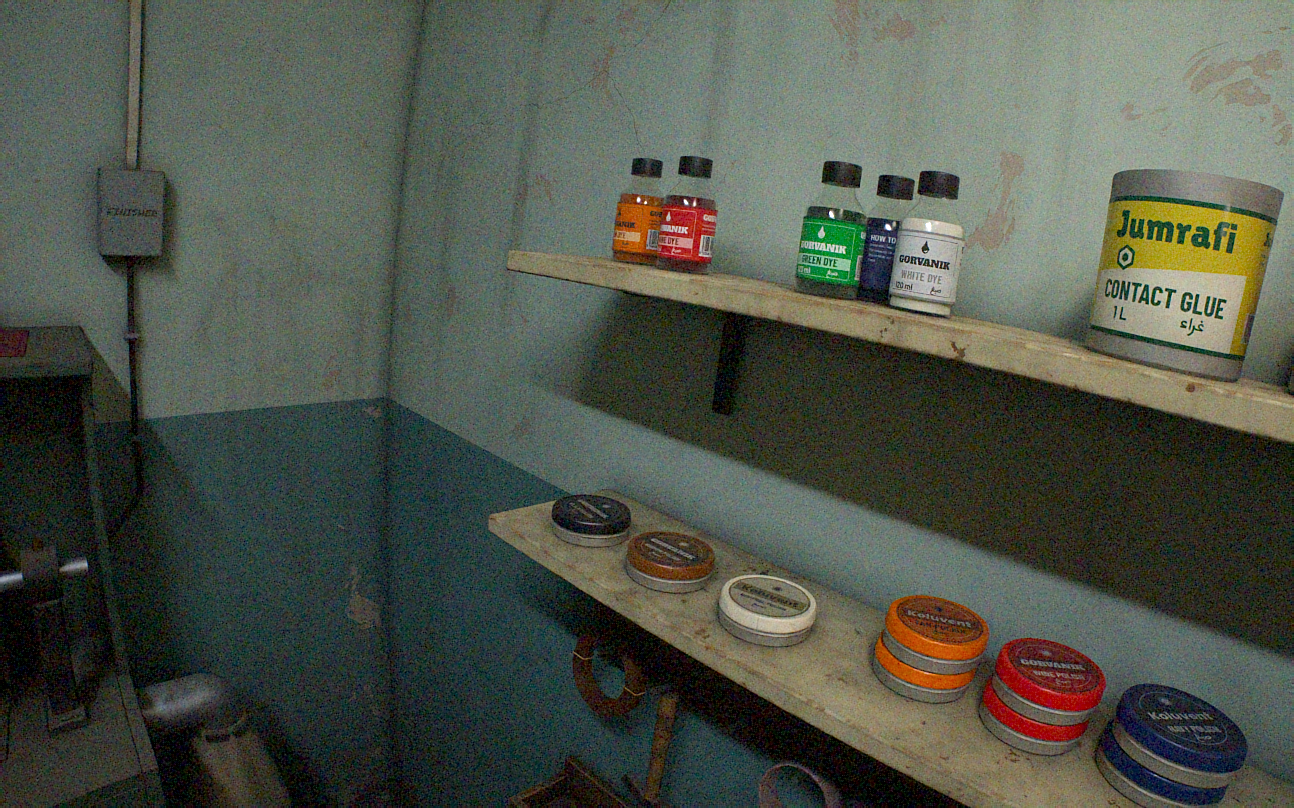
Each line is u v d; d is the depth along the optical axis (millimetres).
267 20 1054
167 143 996
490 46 1104
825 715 531
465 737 1370
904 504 690
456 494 1274
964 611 592
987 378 622
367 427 1423
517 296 1093
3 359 712
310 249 1240
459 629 1324
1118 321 412
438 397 1288
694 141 830
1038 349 405
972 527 642
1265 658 468
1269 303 453
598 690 943
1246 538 475
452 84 1190
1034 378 408
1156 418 520
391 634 1560
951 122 617
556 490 1067
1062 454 579
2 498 859
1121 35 501
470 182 1164
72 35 862
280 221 1182
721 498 851
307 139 1175
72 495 929
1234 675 483
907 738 500
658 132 867
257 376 1222
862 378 711
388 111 1276
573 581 731
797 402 767
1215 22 455
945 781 462
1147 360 396
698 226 670
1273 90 437
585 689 941
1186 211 369
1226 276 366
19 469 868
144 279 1025
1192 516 503
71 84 876
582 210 975
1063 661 513
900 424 686
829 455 745
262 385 1233
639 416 933
